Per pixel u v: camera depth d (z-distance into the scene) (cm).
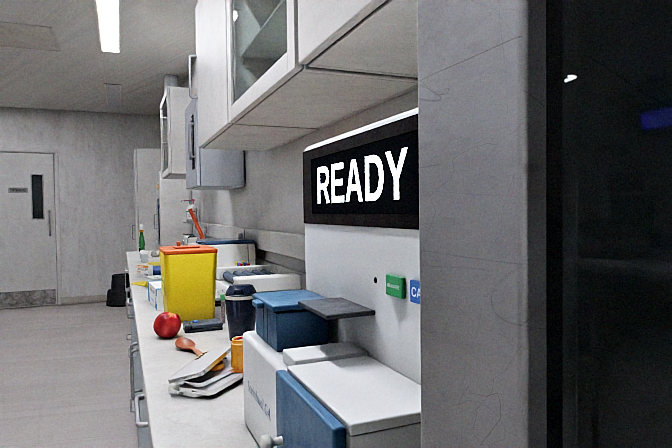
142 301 185.8
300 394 48.2
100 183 704.8
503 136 12.1
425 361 15.5
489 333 12.7
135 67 488.9
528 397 11.8
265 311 70.1
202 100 213.8
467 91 13.3
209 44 194.4
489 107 12.5
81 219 696.7
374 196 57.3
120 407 323.5
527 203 11.6
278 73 112.1
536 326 11.8
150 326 144.8
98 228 705.1
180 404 85.7
